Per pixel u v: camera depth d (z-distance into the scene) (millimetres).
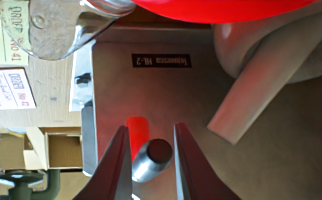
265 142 339
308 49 250
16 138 1841
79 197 75
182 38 363
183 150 87
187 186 75
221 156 329
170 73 355
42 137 748
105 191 76
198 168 79
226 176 322
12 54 383
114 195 75
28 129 855
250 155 332
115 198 76
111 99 338
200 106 345
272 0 149
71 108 504
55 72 427
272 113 351
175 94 347
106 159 88
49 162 979
